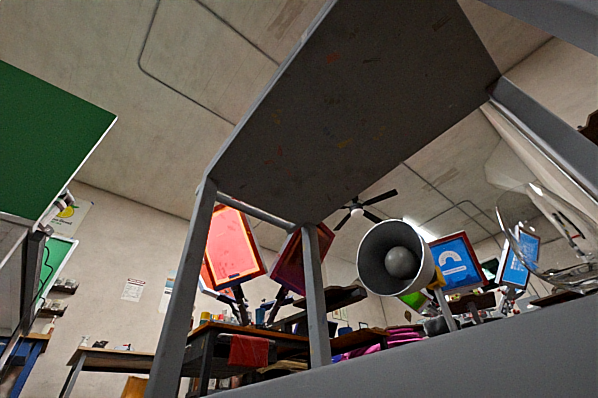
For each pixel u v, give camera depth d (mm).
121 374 2899
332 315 5248
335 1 494
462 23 529
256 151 748
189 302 568
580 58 2337
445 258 2806
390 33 537
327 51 557
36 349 2226
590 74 2230
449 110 679
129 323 3196
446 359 130
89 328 2936
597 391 90
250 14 2334
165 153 3438
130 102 2887
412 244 498
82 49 2469
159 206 4218
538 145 2330
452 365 127
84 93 2783
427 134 734
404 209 4615
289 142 731
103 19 2301
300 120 681
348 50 558
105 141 3246
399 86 624
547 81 2481
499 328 119
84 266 3218
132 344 3104
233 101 2951
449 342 132
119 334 3077
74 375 1972
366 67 587
